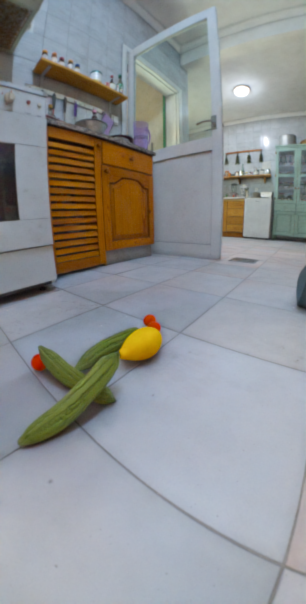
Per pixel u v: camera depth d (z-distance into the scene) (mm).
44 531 120
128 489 174
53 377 344
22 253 701
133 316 607
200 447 225
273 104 3027
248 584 82
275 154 3699
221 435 240
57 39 896
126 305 687
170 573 97
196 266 1293
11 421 241
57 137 867
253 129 3774
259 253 1915
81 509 148
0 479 158
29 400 285
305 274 575
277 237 4218
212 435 241
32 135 604
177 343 465
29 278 742
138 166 1374
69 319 583
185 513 150
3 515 123
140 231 1536
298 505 140
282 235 3767
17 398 285
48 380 335
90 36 1060
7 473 168
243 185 4039
